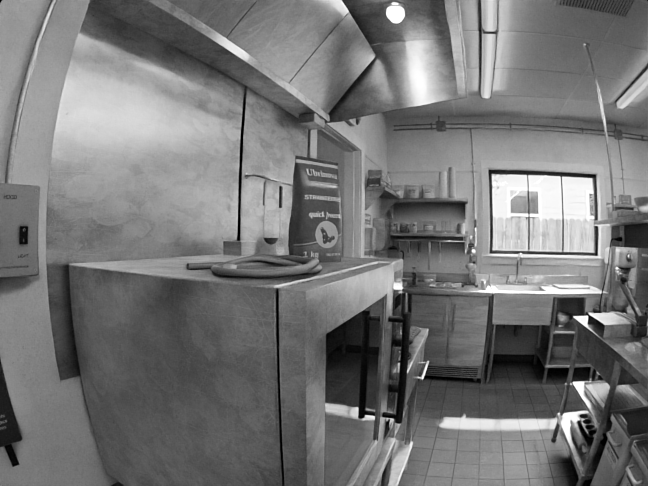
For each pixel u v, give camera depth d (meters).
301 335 0.487
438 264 3.874
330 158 3.248
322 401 0.546
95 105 0.780
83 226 0.790
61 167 0.707
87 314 0.690
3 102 0.507
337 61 1.663
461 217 3.767
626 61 1.665
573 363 1.802
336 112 1.995
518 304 2.934
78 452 0.692
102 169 0.837
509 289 3.422
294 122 1.904
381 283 0.891
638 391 2.132
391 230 3.841
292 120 1.882
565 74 2.221
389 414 0.986
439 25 1.599
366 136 3.247
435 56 1.767
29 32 0.515
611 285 1.717
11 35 0.467
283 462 0.506
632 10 1.079
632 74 1.803
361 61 1.811
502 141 3.554
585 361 2.731
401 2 1.422
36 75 0.579
